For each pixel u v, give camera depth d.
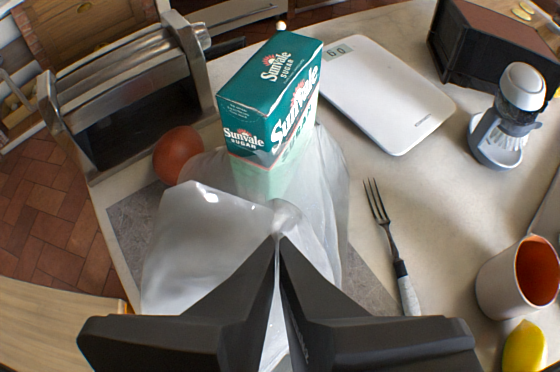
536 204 0.331
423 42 0.517
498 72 0.381
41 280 1.163
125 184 0.368
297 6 2.038
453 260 0.304
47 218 1.333
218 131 0.405
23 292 0.291
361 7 2.255
